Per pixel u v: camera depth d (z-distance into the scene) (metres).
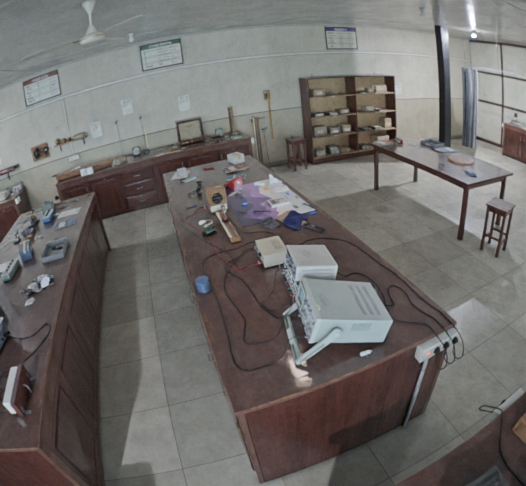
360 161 7.281
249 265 2.478
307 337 1.610
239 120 6.814
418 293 1.986
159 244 4.881
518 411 1.110
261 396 1.494
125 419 2.346
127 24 3.484
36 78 5.063
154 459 2.029
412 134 8.242
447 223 4.537
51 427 1.454
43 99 5.298
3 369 1.635
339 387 1.592
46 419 1.410
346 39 6.692
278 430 1.600
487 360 2.402
